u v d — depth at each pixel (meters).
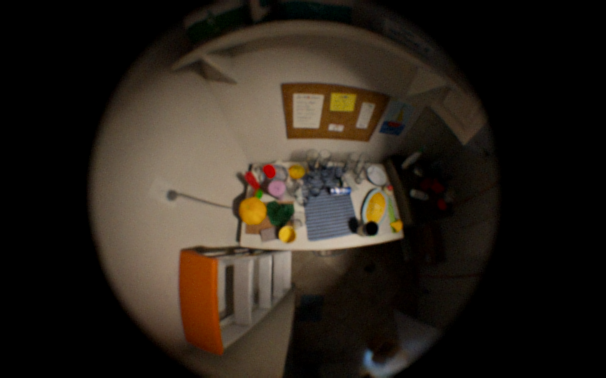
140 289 0.091
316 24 0.114
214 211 0.529
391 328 0.694
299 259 1.318
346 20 0.101
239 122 0.612
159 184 0.223
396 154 0.784
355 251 1.308
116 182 0.090
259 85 0.425
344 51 0.264
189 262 0.270
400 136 0.624
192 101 0.306
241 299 0.397
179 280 0.233
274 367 0.145
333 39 0.224
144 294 0.095
